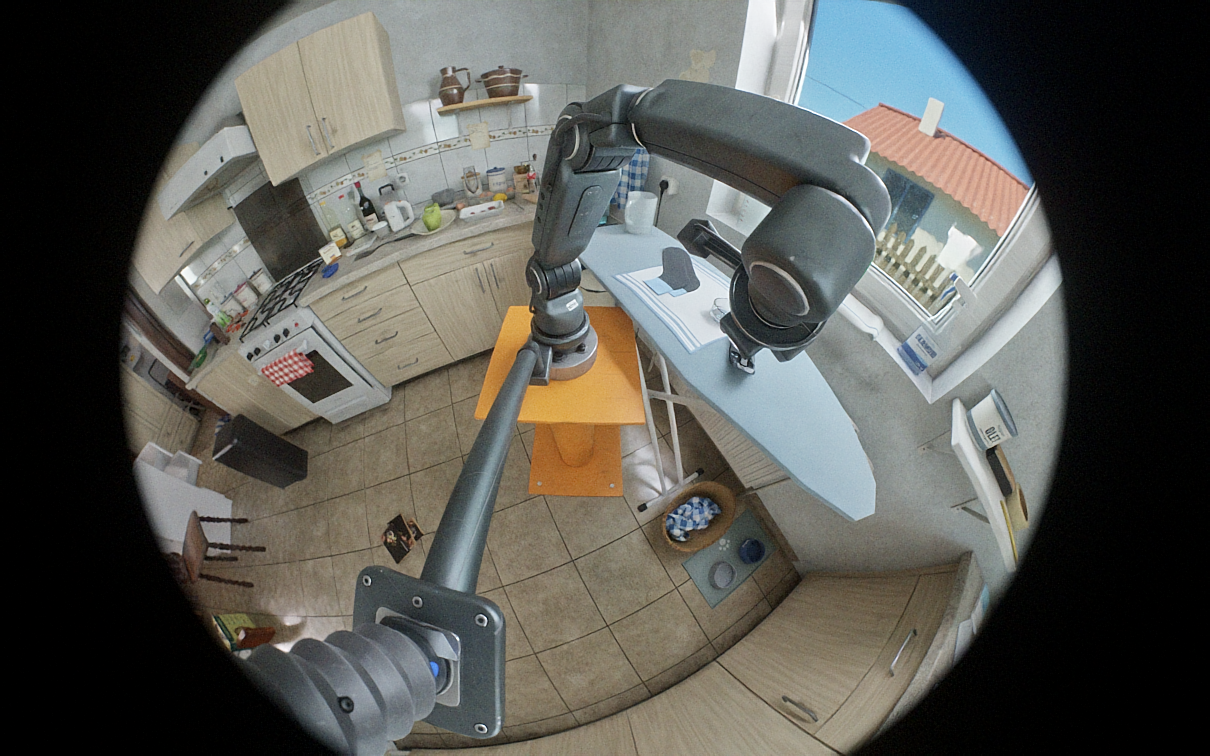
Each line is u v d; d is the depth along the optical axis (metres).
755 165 0.078
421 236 0.823
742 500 0.990
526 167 1.079
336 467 0.952
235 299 0.537
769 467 0.741
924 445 0.273
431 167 0.932
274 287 0.706
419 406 1.264
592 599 0.741
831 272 0.056
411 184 0.941
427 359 1.242
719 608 0.680
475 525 0.096
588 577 0.801
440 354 1.266
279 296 0.633
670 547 0.878
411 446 1.109
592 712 0.390
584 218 0.244
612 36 0.563
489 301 1.187
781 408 0.356
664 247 0.686
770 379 0.394
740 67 0.339
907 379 0.316
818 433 0.323
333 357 0.820
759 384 0.387
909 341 0.318
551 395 0.469
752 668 0.345
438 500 0.956
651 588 0.767
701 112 0.081
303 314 0.627
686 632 0.626
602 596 0.749
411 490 0.966
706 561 0.823
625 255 0.640
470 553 0.083
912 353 0.312
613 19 0.488
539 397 0.466
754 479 0.834
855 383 0.459
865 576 0.376
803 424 0.335
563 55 0.722
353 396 1.028
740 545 0.851
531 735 0.287
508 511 0.964
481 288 1.109
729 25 0.256
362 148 0.656
